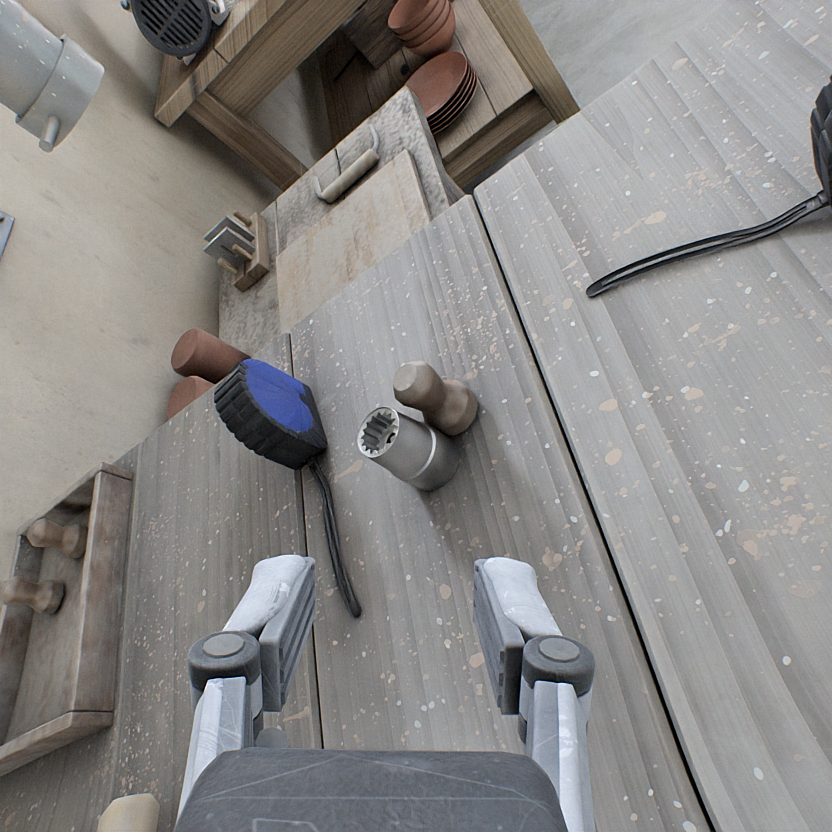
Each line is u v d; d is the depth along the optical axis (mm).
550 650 100
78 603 471
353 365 376
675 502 226
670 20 1465
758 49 277
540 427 275
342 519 332
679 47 307
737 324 236
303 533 350
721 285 246
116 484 486
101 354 785
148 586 427
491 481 280
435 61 1479
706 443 227
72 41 576
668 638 210
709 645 201
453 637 263
